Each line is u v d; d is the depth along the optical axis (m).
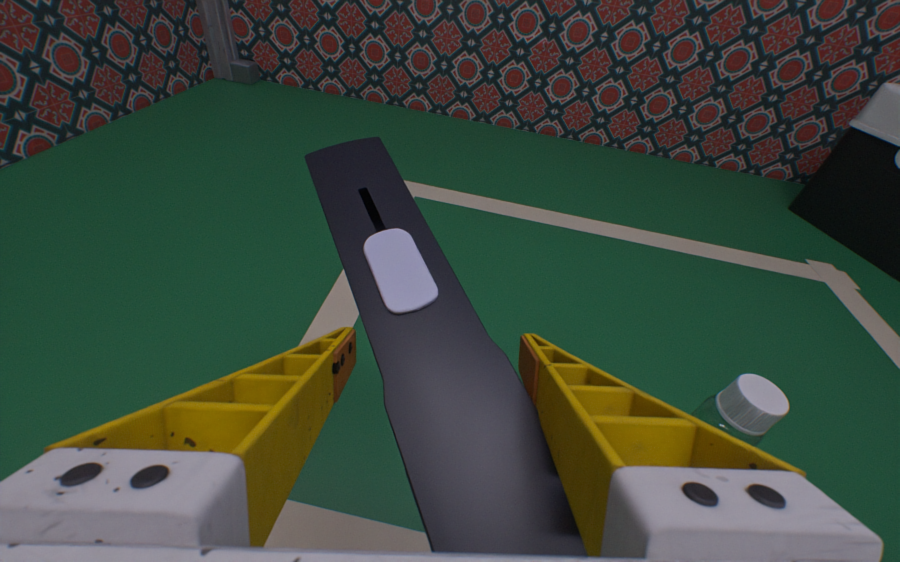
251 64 0.806
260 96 0.778
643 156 0.800
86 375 0.308
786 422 0.360
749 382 0.269
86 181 0.497
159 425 0.077
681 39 0.681
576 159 0.745
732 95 0.721
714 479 0.061
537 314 0.423
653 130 0.780
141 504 0.052
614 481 0.063
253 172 0.564
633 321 0.434
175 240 0.437
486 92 0.787
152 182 0.514
